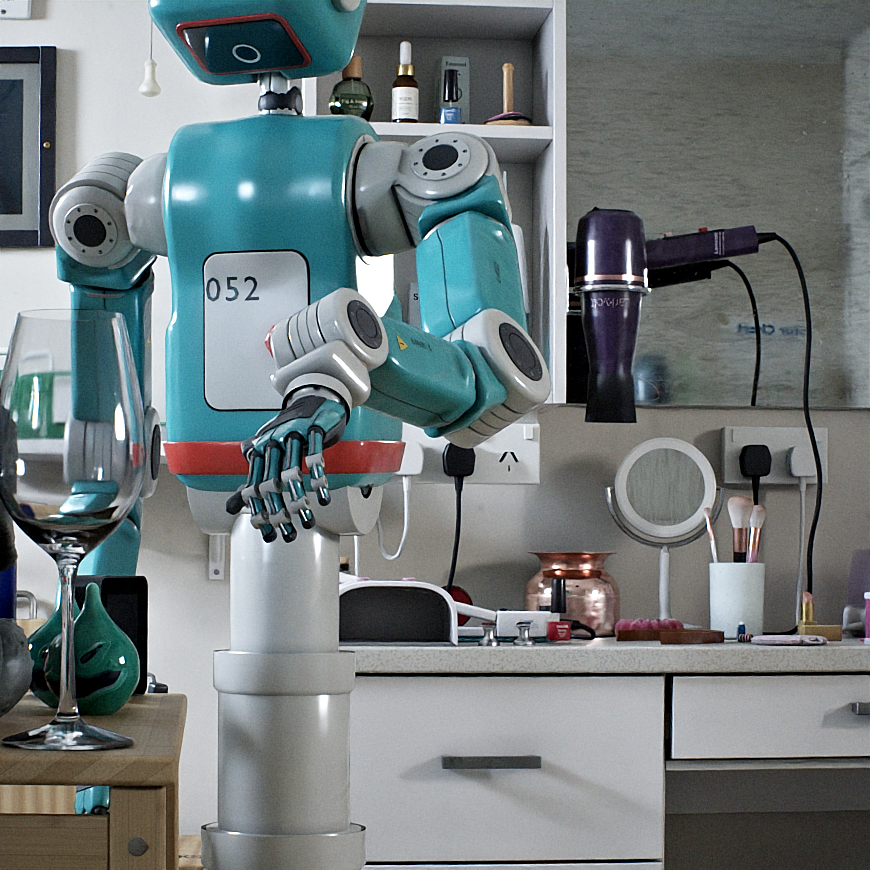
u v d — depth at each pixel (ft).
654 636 9.082
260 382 6.039
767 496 10.082
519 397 5.422
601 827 8.530
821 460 9.991
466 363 5.271
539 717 8.528
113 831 3.743
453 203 5.864
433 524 9.942
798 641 8.624
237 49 6.049
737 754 8.589
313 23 5.927
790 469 9.942
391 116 9.979
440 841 8.473
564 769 8.527
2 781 3.712
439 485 9.953
